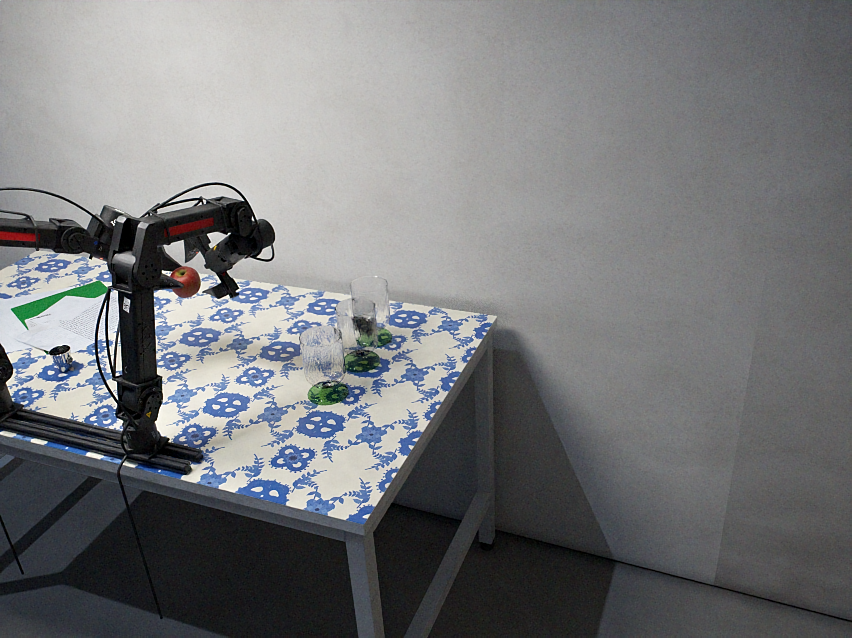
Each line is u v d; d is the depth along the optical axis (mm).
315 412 1765
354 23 1908
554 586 2311
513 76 1820
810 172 1672
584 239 1938
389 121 1992
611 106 1766
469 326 2054
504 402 2261
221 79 2126
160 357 1997
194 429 1734
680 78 1685
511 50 1794
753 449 2025
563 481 2312
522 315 2105
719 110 1684
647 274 1917
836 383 1862
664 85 1703
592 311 2020
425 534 2513
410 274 2182
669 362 2003
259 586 2365
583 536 2380
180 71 2164
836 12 1523
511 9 1752
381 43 1905
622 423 2141
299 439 1685
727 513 2145
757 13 1574
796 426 1951
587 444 2218
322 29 1947
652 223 1854
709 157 1736
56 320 2185
